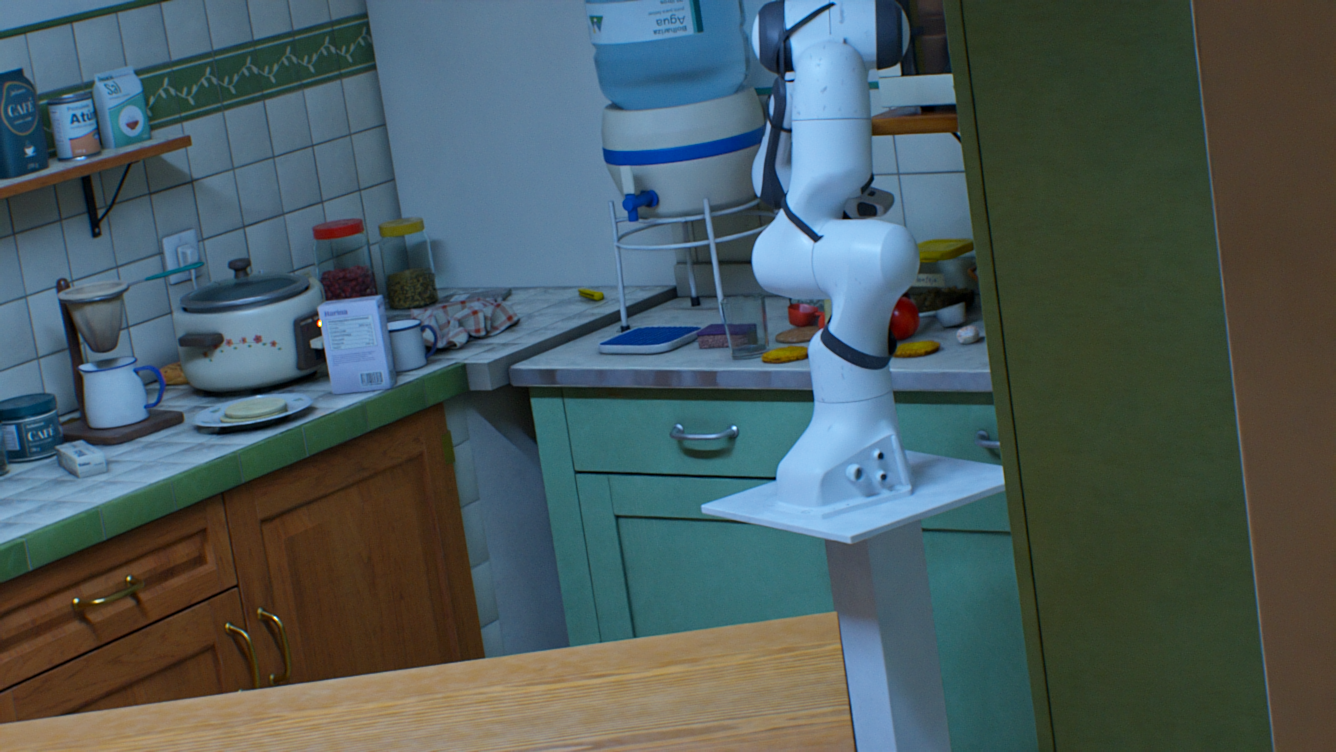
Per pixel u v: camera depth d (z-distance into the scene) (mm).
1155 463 2789
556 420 5311
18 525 4585
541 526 5523
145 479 4762
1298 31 2153
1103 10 2703
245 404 5071
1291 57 2161
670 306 5611
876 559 4385
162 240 5526
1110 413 2803
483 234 5939
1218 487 2758
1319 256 2187
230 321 5218
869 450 4343
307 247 5833
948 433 4852
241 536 4885
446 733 3062
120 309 5090
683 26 5199
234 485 4845
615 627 5353
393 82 5973
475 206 5933
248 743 3124
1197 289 2720
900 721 4437
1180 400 2758
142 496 4688
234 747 3118
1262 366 2235
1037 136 2773
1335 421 2212
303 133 5822
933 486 4386
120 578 4682
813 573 5086
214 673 4851
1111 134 2730
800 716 2955
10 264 5250
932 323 5135
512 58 5789
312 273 5845
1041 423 2848
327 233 5710
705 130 5234
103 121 5326
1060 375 2823
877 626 4401
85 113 5229
